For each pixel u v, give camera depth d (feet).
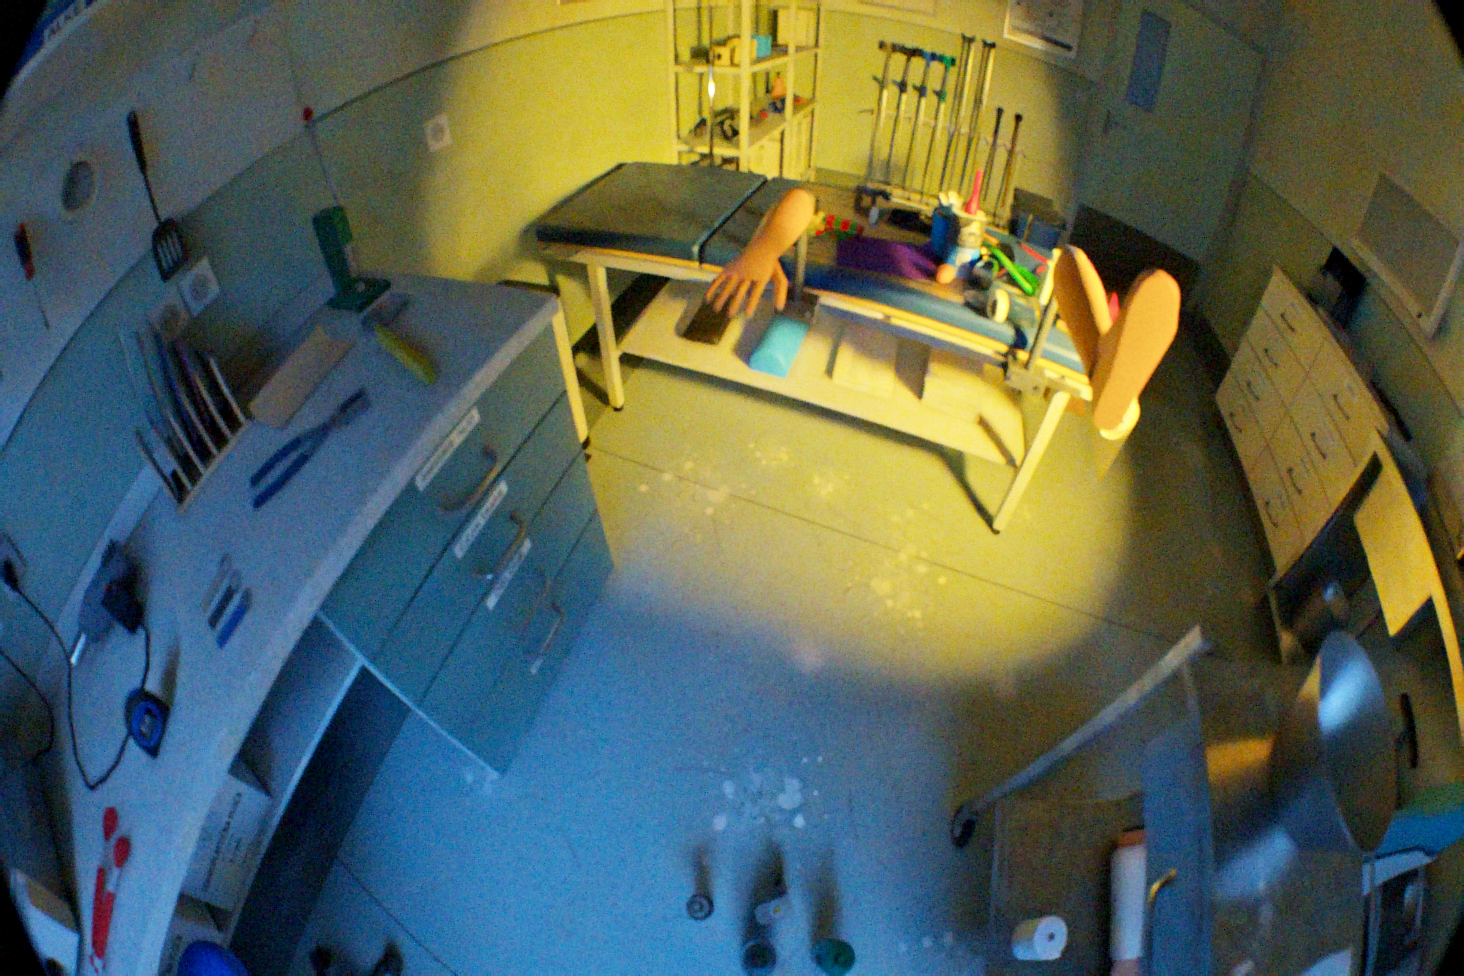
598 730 3.939
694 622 4.591
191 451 1.675
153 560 1.447
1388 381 2.723
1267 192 5.732
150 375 1.358
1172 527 5.247
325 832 2.989
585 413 6.295
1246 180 6.494
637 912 3.060
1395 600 1.772
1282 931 0.619
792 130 9.500
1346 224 3.333
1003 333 3.705
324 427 1.997
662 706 4.097
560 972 2.705
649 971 2.783
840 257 4.195
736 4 7.797
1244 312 7.059
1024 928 2.121
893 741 3.906
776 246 2.893
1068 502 5.502
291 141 2.163
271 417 2.107
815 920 3.047
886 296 3.942
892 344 5.747
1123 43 6.523
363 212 3.053
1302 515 3.911
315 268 2.784
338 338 2.578
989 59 8.161
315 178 2.497
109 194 0.848
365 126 2.740
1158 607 4.540
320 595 1.571
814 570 4.947
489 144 4.111
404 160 3.251
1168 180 7.869
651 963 2.823
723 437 6.046
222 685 1.176
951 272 3.920
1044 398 6.723
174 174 1.314
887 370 5.418
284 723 2.631
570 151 5.314
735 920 3.054
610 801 3.582
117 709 0.906
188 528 1.604
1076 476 5.772
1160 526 5.261
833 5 8.810
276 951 2.096
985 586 4.814
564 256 4.674
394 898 2.806
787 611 4.673
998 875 2.464
